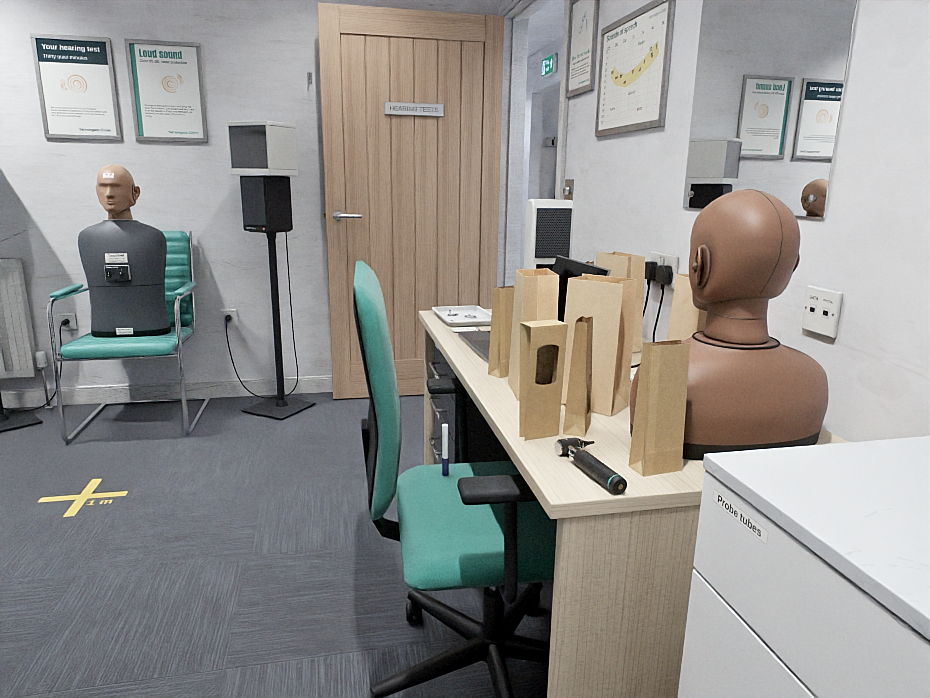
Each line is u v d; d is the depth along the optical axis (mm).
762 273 992
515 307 1344
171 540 2126
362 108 3169
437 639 1686
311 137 3304
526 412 1090
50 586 1877
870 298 1093
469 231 3435
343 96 3138
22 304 3144
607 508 911
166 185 3219
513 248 3548
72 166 3112
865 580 555
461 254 3458
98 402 3399
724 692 773
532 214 2039
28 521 2228
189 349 3442
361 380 3511
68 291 2906
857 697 571
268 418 3227
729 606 760
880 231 1069
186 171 3222
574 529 910
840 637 588
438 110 3238
